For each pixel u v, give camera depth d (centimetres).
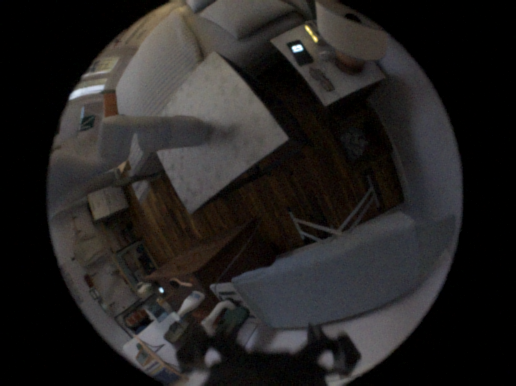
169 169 60.5
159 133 33.7
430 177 45.9
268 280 56.5
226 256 103.5
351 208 119.6
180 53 77.4
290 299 55.5
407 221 33.7
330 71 52.3
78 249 144.7
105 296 163.5
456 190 20.9
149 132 30.5
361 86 49.0
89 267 162.8
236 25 54.3
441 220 25.8
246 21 51.8
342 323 50.6
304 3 32.1
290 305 56.4
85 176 17.3
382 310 41.6
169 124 36.2
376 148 99.4
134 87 107.5
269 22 57.2
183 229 204.2
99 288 161.0
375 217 111.8
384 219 40.9
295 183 133.2
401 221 35.2
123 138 25.0
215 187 53.5
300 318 56.6
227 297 71.9
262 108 41.1
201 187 55.9
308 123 116.5
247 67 83.9
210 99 46.0
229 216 167.6
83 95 124.6
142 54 91.9
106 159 24.0
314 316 53.5
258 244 136.3
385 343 23.4
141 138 32.4
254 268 119.3
